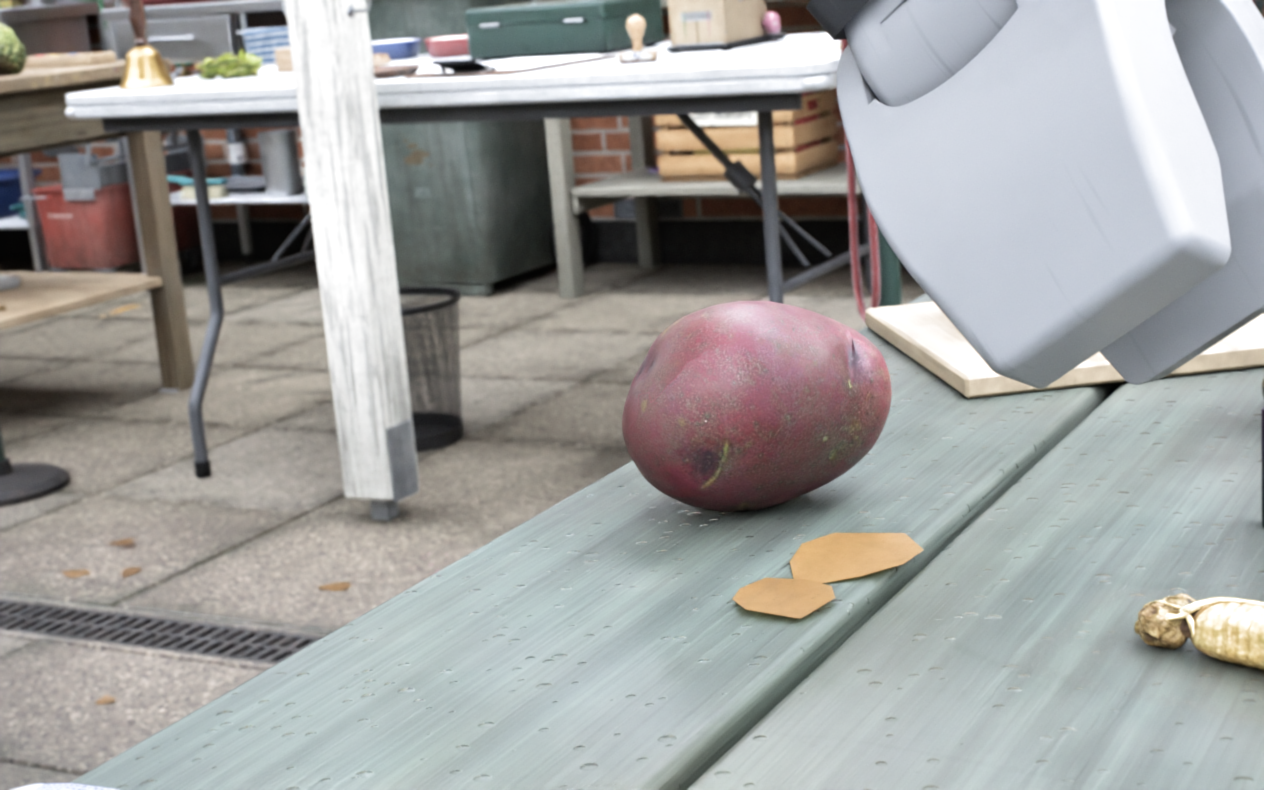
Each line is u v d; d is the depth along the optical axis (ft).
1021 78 1.480
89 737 8.053
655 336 15.295
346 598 9.545
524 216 18.029
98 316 18.335
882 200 1.578
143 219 14.453
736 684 1.590
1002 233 1.490
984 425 2.337
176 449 12.878
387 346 10.566
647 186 16.807
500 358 14.938
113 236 19.545
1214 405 2.347
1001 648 1.625
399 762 1.491
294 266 20.484
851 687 1.567
